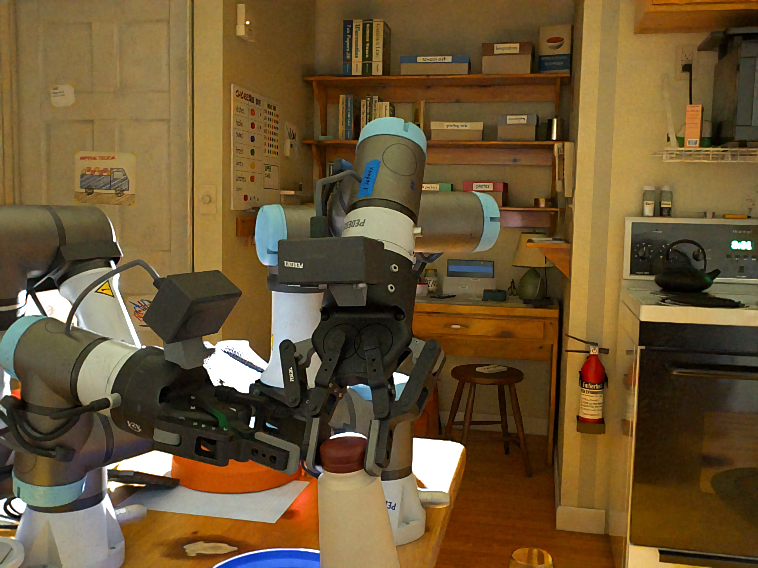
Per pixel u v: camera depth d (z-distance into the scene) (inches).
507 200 160.96
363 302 23.59
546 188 159.11
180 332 24.03
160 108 125.98
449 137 153.14
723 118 97.99
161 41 125.06
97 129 128.63
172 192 126.92
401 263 24.59
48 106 130.07
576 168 110.66
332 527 22.63
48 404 26.65
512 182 160.41
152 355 25.29
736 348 85.47
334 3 164.52
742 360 83.83
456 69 151.15
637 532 87.86
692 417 85.45
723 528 85.88
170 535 40.34
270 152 140.77
